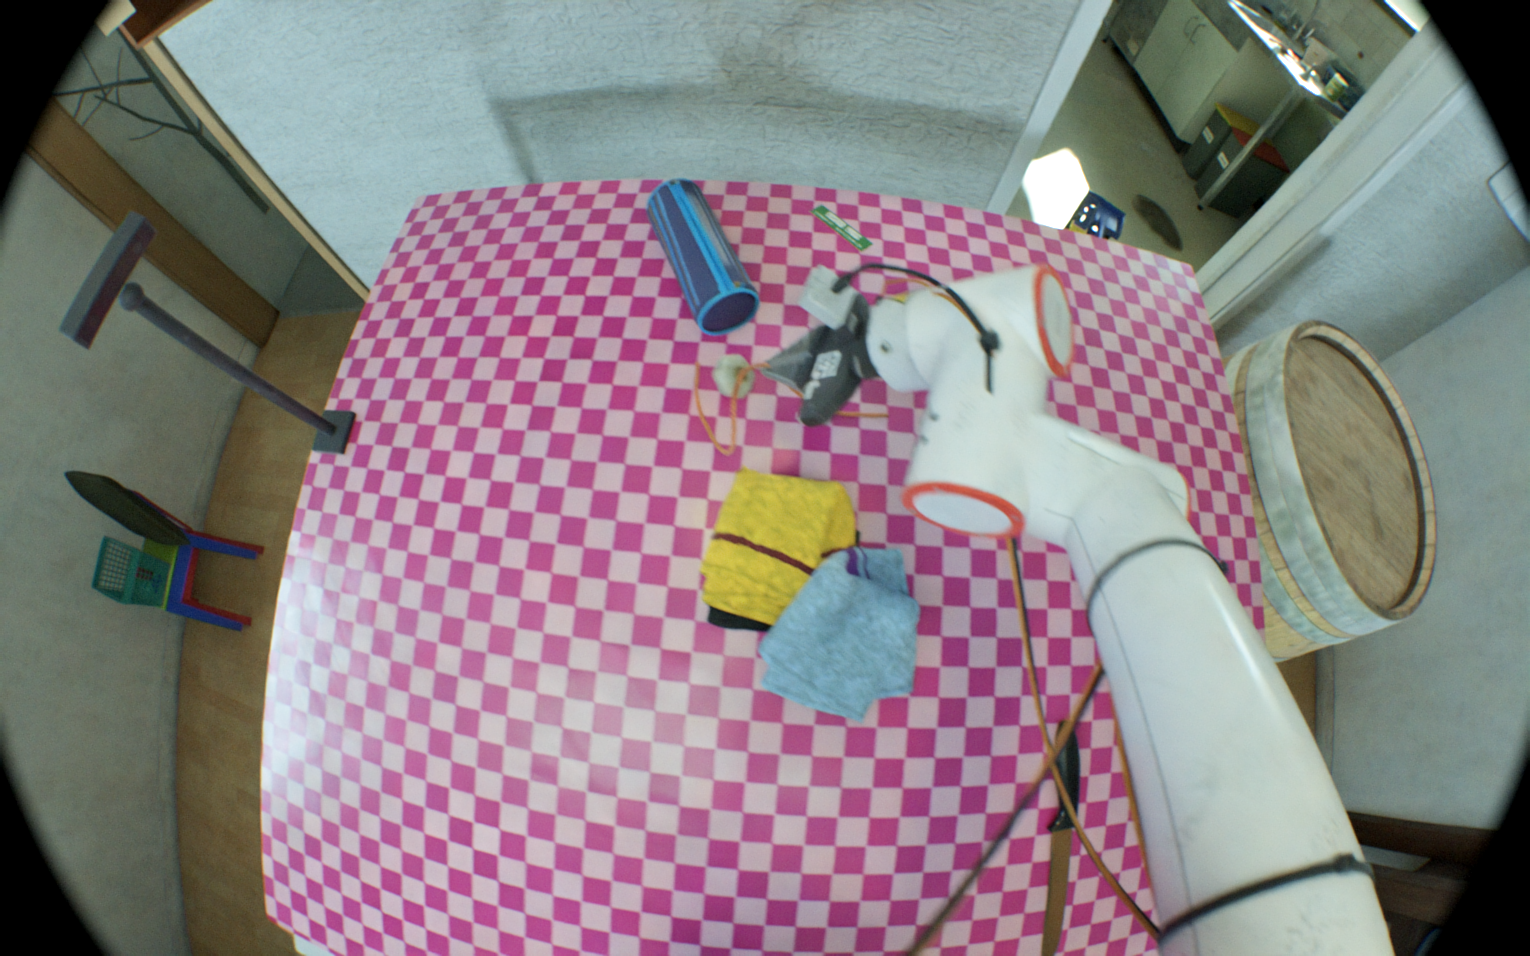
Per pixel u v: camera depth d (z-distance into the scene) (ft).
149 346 3.645
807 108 2.785
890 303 1.296
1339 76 3.604
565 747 1.606
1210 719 0.457
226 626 4.058
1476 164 1.272
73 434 2.726
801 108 2.789
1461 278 2.166
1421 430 3.165
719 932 1.423
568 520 1.838
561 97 2.700
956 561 1.818
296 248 5.831
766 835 1.536
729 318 1.976
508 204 2.300
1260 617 1.744
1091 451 0.951
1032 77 2.313
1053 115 2.476
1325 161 2.268
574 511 1.848
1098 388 2.044
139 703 3.422
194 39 1.527
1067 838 1.487
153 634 3.802
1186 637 0.563
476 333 2.068
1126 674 0.628
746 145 3.101
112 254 0.720
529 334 2.065
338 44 2.001
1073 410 2.007
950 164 3.067
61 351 2.447
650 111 2.843
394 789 1.515
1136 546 0.742
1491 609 2.112
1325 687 4.179
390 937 1.319
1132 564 0.730
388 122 2.679
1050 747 0.975
